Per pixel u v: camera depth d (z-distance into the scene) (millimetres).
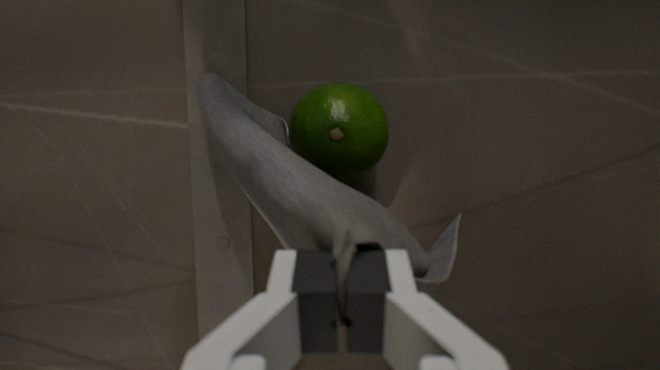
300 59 218
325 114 173
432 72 218
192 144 224
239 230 230
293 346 90
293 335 89
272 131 213
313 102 178
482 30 215
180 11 216
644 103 219
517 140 222
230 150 155
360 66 218
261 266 233
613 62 216
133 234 232
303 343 94
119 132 225
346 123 172
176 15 216
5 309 239
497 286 233
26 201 231
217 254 232
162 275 235
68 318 239
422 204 227
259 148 141
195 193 228
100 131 225
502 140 222
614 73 217
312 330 92
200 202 228
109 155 227
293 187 119
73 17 217
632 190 225
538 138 222
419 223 229
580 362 238
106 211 231
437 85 219
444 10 214
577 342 237
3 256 235
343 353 240
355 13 215
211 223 230
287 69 219
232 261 233
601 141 221
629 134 221
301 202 114
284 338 86
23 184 229
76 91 222
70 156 227
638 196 225
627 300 233
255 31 217
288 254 99
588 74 217
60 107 224
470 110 220
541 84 218
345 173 182
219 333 76
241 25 216
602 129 221
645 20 213
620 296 233
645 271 230
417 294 85
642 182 224
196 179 227
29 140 226
